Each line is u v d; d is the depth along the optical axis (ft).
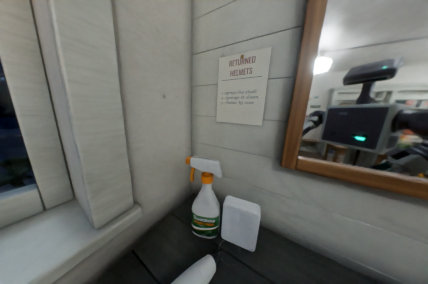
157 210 1.145
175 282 0.616
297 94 0.793
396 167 0.645
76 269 0.663
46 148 0.770
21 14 0.632
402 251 0.704
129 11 0.730
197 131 1.410
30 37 0.666
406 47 0.570
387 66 0.610
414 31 0.551
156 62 0.936
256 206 0.872
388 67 0.608
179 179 1.379
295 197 0.972
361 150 0.707
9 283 0.454
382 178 0.651
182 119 1.290
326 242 0.905
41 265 0.517
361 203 0.770
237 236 0.905
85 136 0.597
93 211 0.666
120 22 0.698
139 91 0.851
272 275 0.757
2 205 0.654
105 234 0.684
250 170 1.140
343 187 0.806
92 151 0.629
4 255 0.540
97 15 0.575
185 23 1.144
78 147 0.582
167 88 1.062
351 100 0.698
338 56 0.697
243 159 1.159
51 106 0.767
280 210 1.051
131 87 0.801
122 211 0.807
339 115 0.734
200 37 1.195
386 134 0.647
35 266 0.512
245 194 1.208
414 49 0.559
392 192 0.692
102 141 0.662
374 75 0.637
